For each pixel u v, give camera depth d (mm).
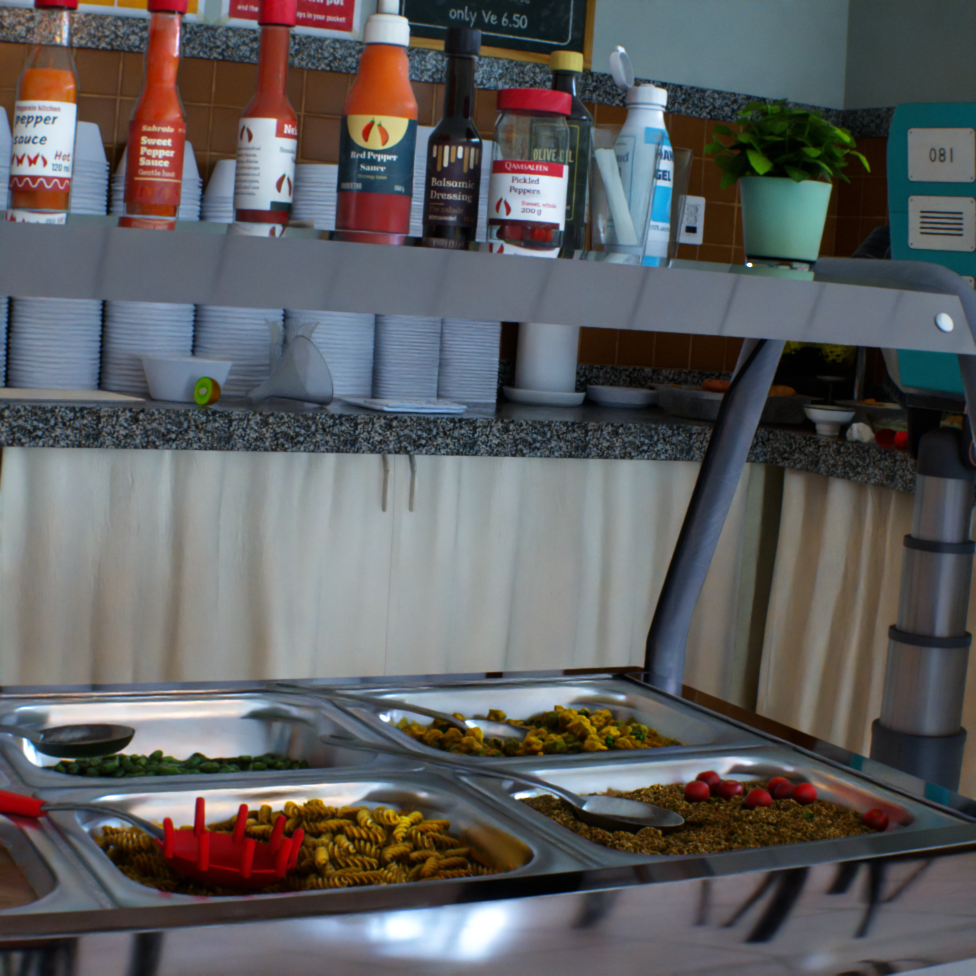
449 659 3667
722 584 3905
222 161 3730
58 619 3246
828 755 1526
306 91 3918
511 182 1332
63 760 1487
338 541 3507
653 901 1175
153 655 3387
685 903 1187
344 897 1090
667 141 1451
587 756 1491
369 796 1373
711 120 4401
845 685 3669
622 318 1262
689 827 1390
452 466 3569
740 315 1314
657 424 3736
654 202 1444
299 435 3380
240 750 1605
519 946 1132
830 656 3754
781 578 3877
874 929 1269
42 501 3216
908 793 1419
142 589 3334
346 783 1366
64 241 1095
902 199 2929
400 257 1202
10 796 1207
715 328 1297
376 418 3447
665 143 1448
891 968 1284
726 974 1213
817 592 3752
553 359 4069
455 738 1583
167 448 3266
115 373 3639
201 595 3357
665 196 1450
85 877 1101
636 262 1301
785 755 1533
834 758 1517
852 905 1256
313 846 1235
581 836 1318
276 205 1264
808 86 4527
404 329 3917
